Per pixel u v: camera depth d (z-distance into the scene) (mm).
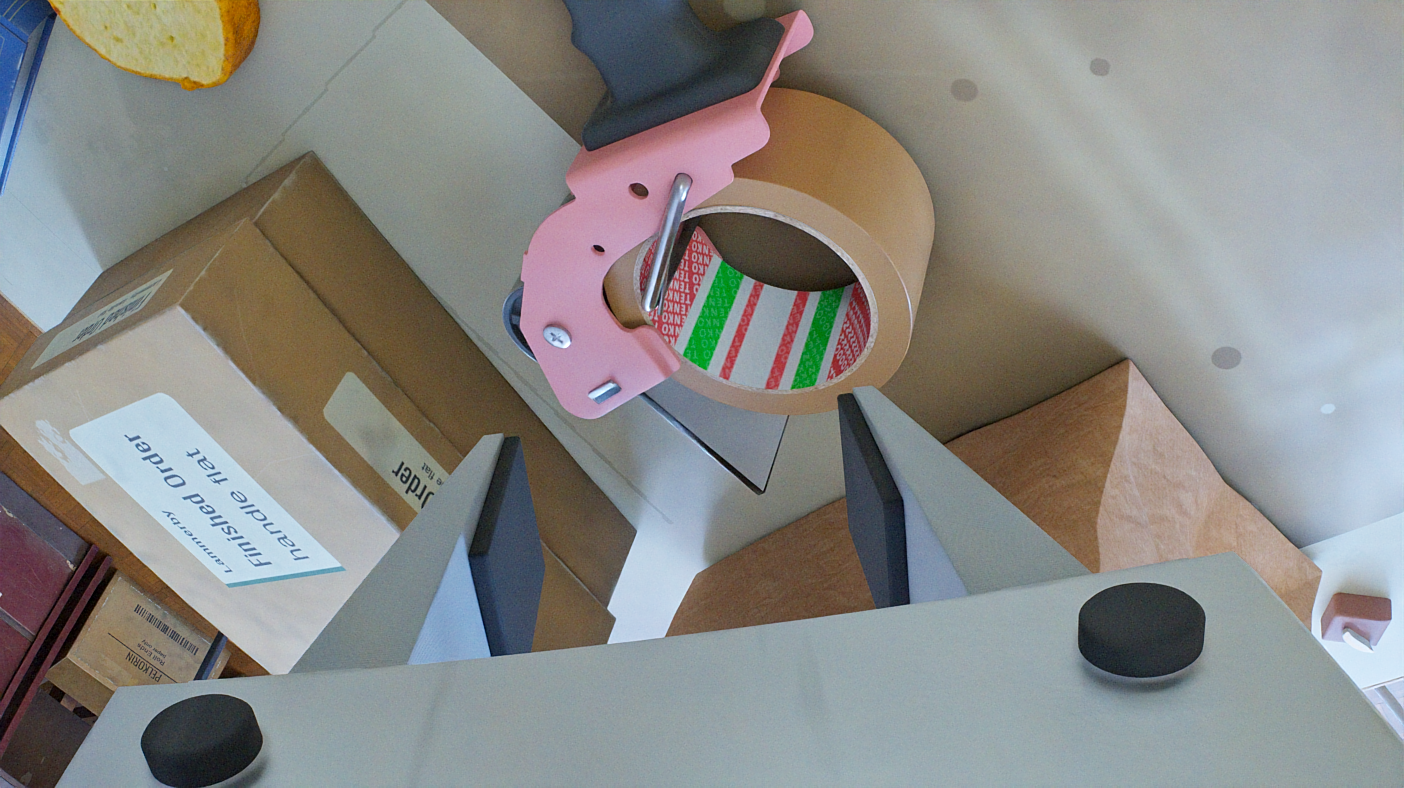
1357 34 308
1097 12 333
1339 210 354
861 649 57
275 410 418
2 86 444
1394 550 458
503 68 406
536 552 145
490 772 50
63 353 455
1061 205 387
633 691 55
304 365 432
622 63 341
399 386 476
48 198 525
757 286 438
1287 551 465
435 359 495
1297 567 468
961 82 364
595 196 357
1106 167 371
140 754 53
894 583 118
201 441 450
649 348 401
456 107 425
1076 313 418
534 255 382
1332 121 332
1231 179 360
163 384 428
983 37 350
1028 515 403
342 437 441
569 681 57
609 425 534
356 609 99
